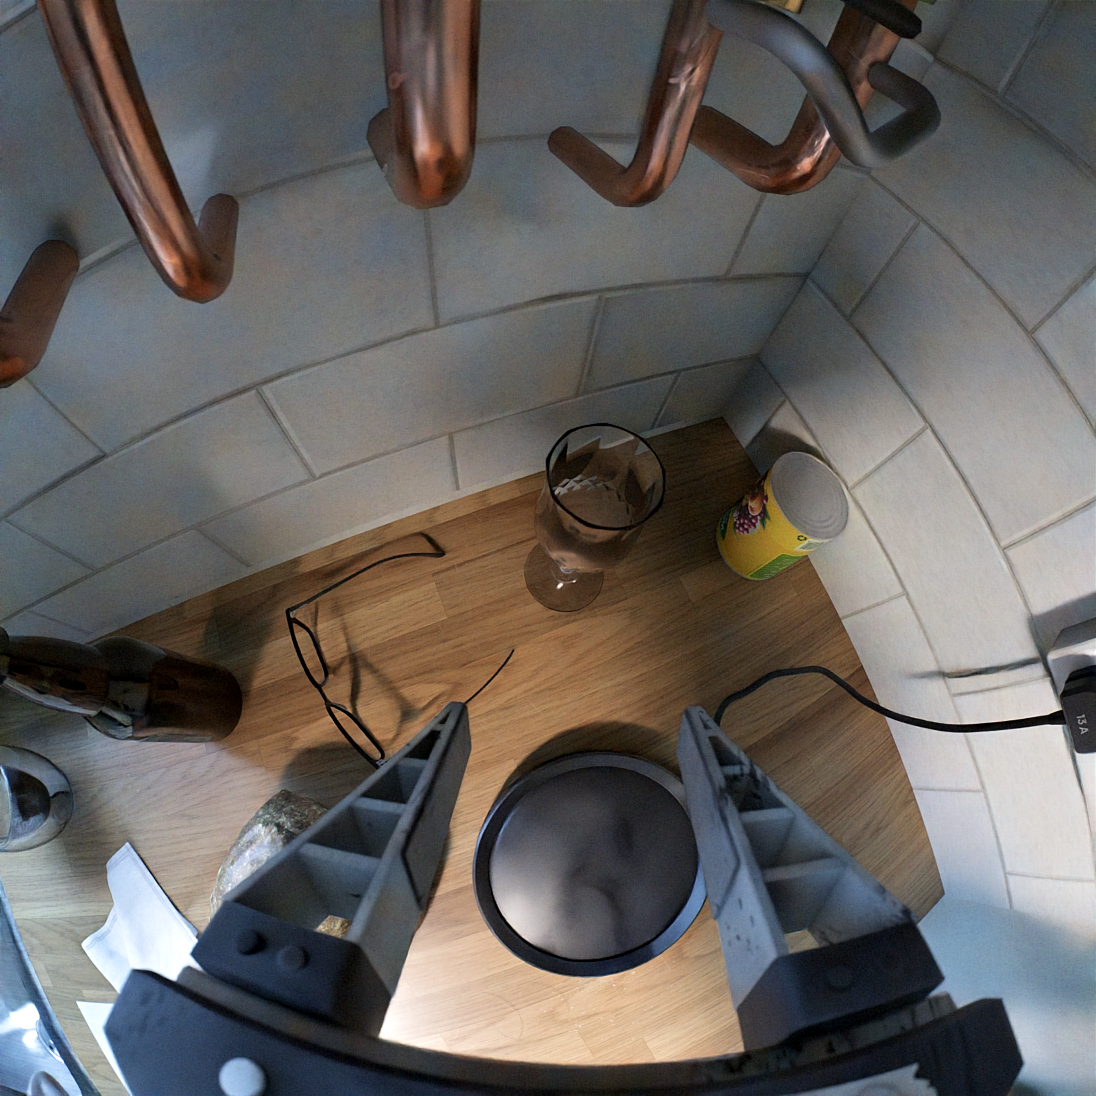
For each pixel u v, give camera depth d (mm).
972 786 262
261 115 95
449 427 313
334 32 80
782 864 74
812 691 365
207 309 151
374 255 171
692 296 281
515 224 186
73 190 75
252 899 54
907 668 324
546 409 343
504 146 146
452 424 311
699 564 400
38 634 257
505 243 194
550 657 356
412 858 71
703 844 84
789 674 364
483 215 175
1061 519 171
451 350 247
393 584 364
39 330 76
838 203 228
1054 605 184
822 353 316
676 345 329
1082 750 133
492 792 312
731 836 71
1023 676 212
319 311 184
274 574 355
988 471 215
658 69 84
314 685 295
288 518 319
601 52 116
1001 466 205
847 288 268
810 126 105
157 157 54
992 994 200
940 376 227
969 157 137
